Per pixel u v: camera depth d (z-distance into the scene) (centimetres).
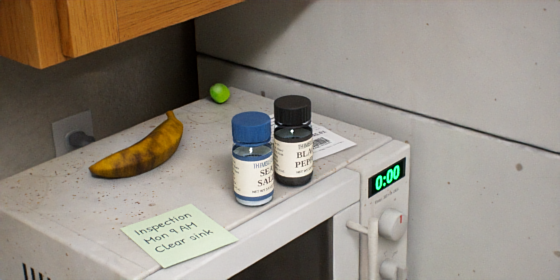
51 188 111.8
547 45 106.9
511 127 113.7
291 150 108.0
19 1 89.9
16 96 128.4
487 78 113.6
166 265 95.4
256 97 136.4
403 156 120.4
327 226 113.0
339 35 126.6
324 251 114.0
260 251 103.0
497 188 118.0
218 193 109.5
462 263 125.8
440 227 126.2
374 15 121.6
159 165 116.4
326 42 128.5
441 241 126.9
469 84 115.6
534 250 117.5
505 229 119.3
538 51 107.9
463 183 121.2
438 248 127.7
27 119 130.8
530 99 110.7
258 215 105.0
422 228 128.4
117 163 111.9
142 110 147.2
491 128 115.6
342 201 112.6
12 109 128.5
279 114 106.8
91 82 137.9
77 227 103.1
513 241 119.1
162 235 100.8
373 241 112.2
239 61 141.0
